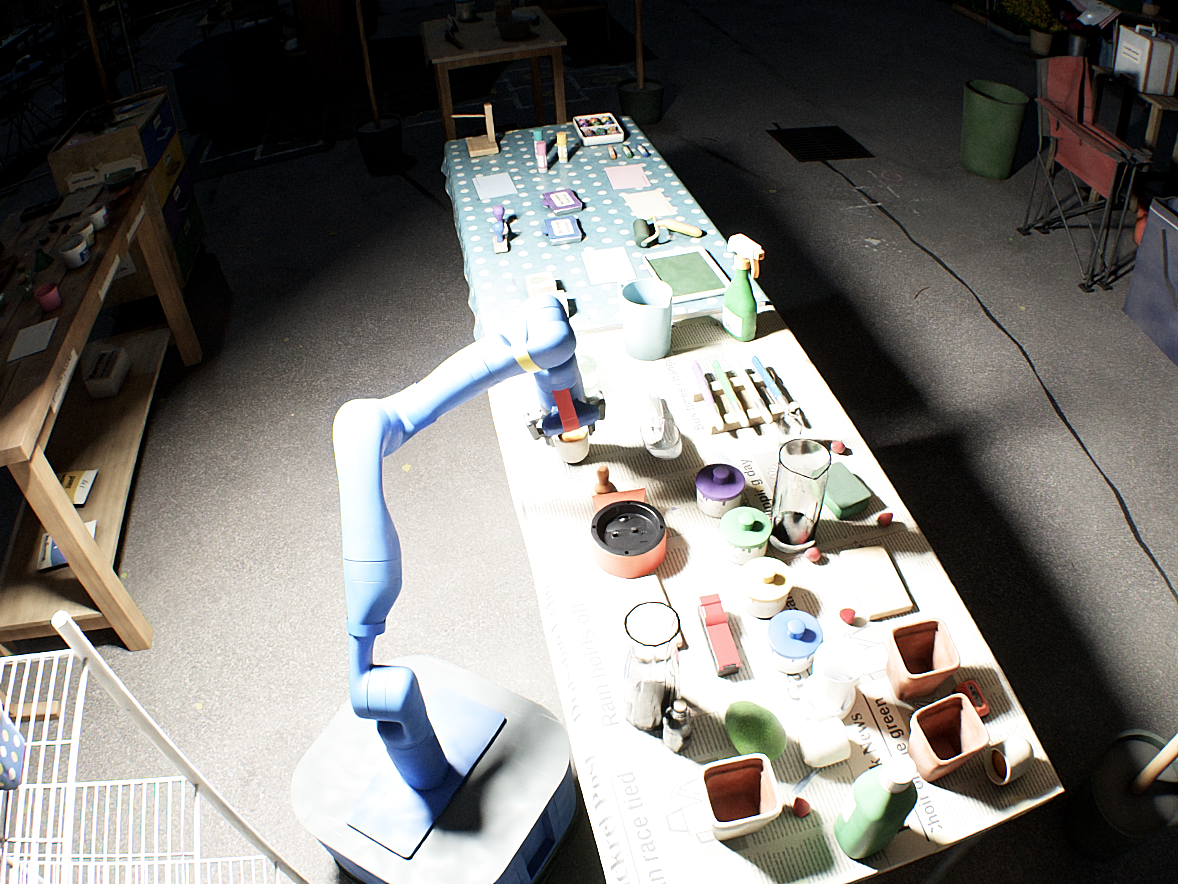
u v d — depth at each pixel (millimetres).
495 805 1440
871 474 1431
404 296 3262
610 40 5755
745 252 1596
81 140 2839
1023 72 5429
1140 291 2847
